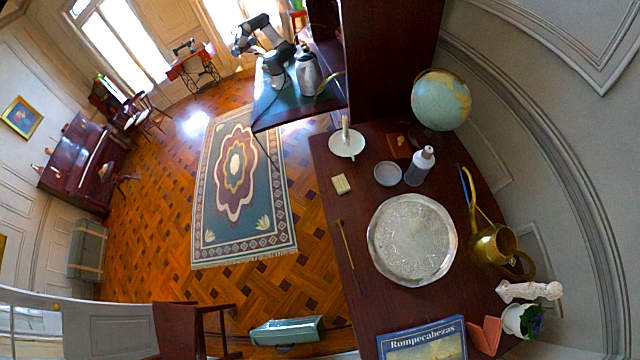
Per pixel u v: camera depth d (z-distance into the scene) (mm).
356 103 815
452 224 507
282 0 1890
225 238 1419
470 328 364
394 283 491
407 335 385
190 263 1366
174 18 1559
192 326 732
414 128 701
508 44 298
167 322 744
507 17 241
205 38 2060
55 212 1012
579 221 215
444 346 347
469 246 471
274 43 817
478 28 368
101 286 1344
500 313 369
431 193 591
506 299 368
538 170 354
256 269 1283
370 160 682
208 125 2155
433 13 438
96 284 1365
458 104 420
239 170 1705
